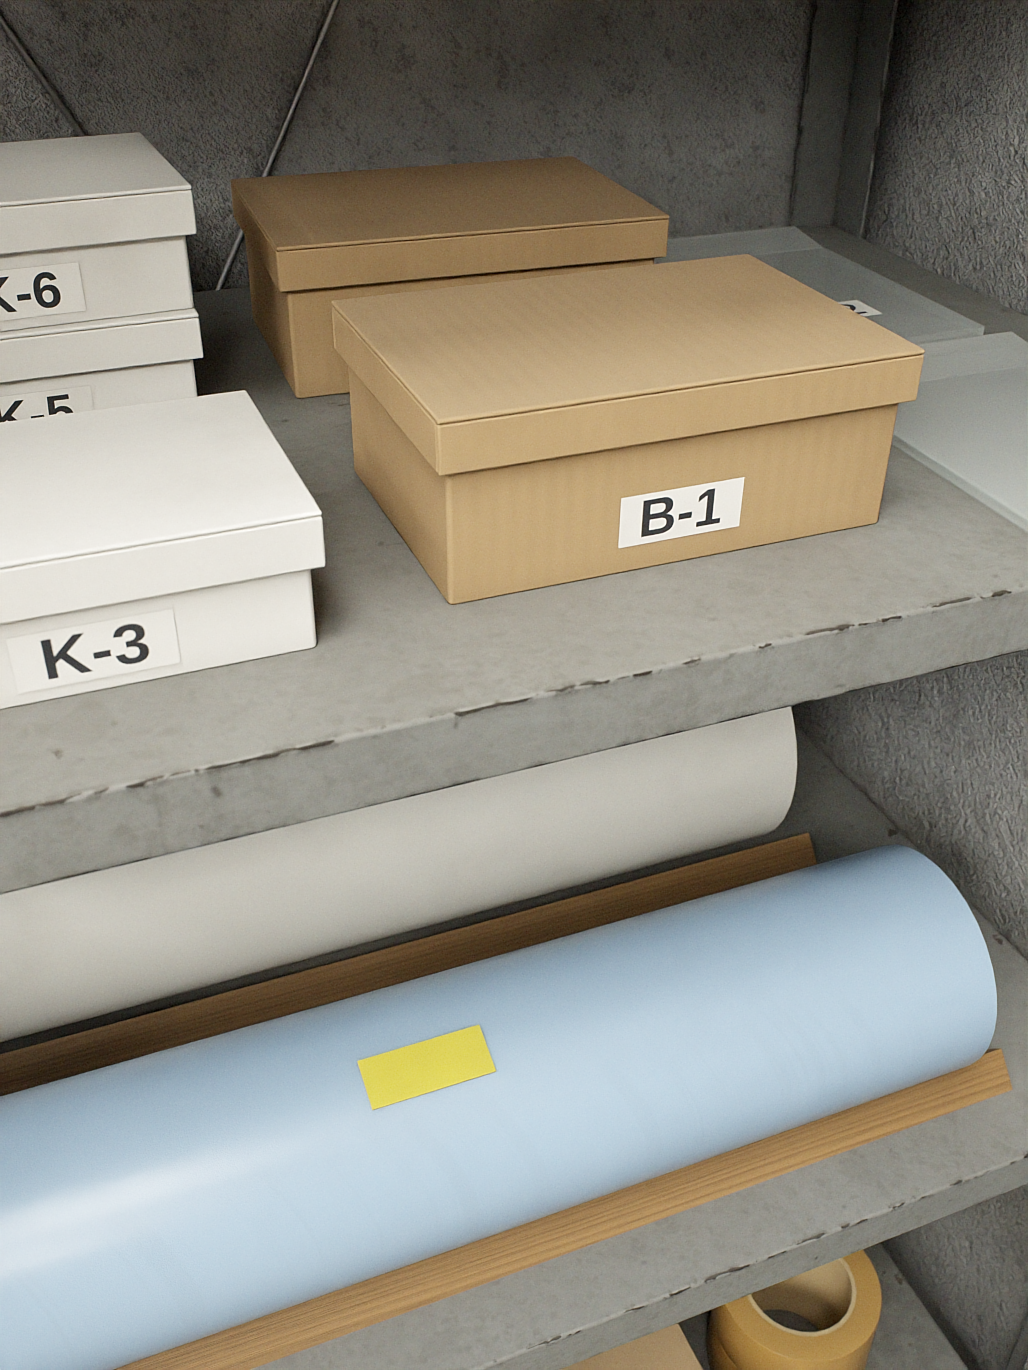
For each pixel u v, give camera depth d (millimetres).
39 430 467
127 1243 566
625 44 787
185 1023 792
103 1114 593
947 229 824
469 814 782
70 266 546
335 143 754
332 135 751
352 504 538
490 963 685
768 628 463
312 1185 591
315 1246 594
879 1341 1040
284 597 433
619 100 803
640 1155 651
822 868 748
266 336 685
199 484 432
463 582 469
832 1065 680
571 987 659
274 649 442
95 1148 580
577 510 471
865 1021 683
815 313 520
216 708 418
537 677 435
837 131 861
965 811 925
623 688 440
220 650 435
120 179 552
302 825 750
